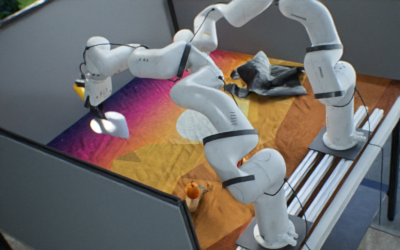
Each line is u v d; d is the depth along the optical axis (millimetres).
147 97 2310
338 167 1655
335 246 2201
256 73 2143
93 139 2103
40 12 1958
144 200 916
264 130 1944
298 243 1418
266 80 2135
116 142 2055
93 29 2199
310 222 1474
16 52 1913
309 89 2125
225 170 1223
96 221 1134
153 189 914
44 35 1999
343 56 2155
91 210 1109
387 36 1976
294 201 1563
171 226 917
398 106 1924
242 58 2458
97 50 1510
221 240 1525
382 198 2382
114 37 2314
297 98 2085
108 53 1502
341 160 1680
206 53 1861
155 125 2107
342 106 1588
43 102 2072
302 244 1458
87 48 1512
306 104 2038
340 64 1577
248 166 1253
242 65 2215
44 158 1082
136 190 920
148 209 930
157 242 1001
